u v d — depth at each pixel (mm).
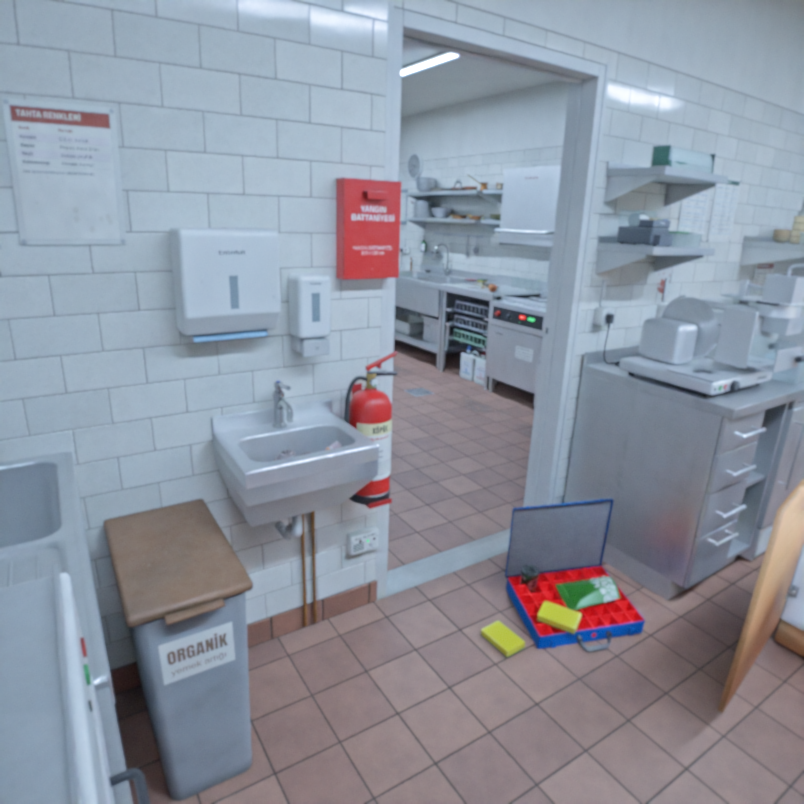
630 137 2297
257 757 1571
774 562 1510
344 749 1610
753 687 1859
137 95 1334
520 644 2007
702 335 2260
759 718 1735
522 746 1634
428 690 1830
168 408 1594
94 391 1474
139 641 1234
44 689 470
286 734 1649
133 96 1330
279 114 1527
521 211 4423
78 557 1016
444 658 1970
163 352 1543
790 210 3196
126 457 1568
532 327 4473
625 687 1858
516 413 4537
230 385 1676
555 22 1935
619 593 2230
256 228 1540
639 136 2325
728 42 2477
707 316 2231
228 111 1456
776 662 1971
